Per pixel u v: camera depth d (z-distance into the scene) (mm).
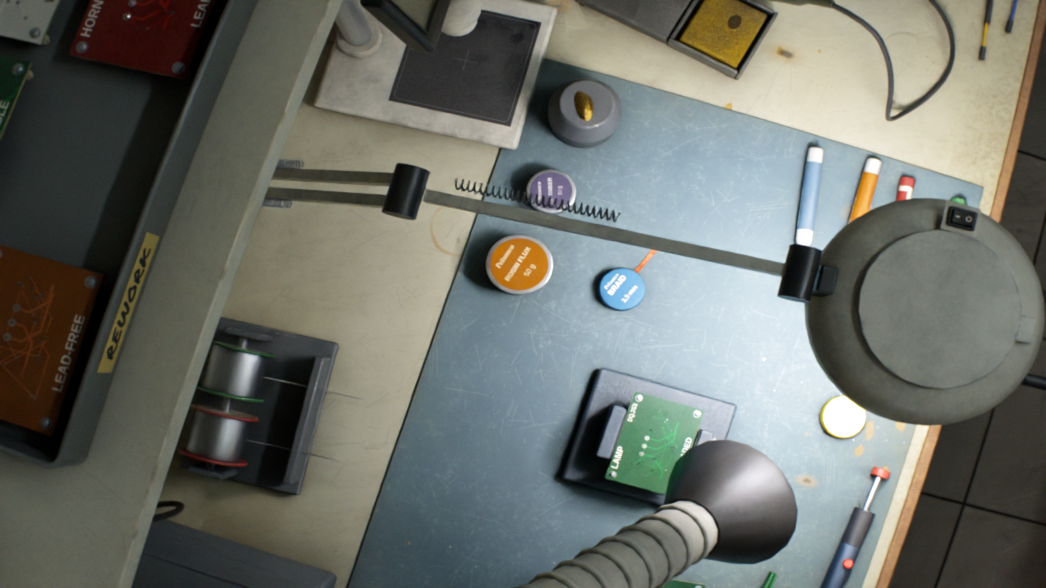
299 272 893
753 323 888
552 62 911
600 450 832
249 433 870
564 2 919
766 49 915
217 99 459
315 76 911
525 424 879
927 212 607
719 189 900
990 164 905
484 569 866
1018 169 1699
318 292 892
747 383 883
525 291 869
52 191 452
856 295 600
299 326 889
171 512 795
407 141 905
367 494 874
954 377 591
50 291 434
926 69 914
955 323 594
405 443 877
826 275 589
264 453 869
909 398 595
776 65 914
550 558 867
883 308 595
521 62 896
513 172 901
